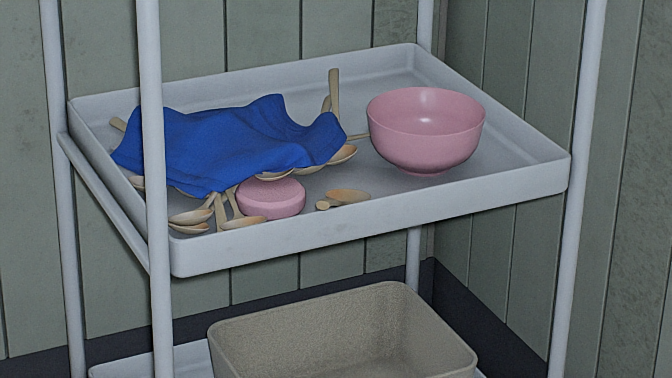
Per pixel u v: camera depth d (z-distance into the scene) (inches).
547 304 65.66
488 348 71.98
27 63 60.30
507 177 53.50
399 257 74.26
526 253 66.53
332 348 66.86
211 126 54.68
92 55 61.48
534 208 65.09
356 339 67.31
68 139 57.76
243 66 65.08
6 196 62.59
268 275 70.97
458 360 62.93
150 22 44.07
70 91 61.76
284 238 50.10
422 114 58.20
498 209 68.14
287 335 65.47
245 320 64.17
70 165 63.54
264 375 65.66
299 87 63.21
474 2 66.49
